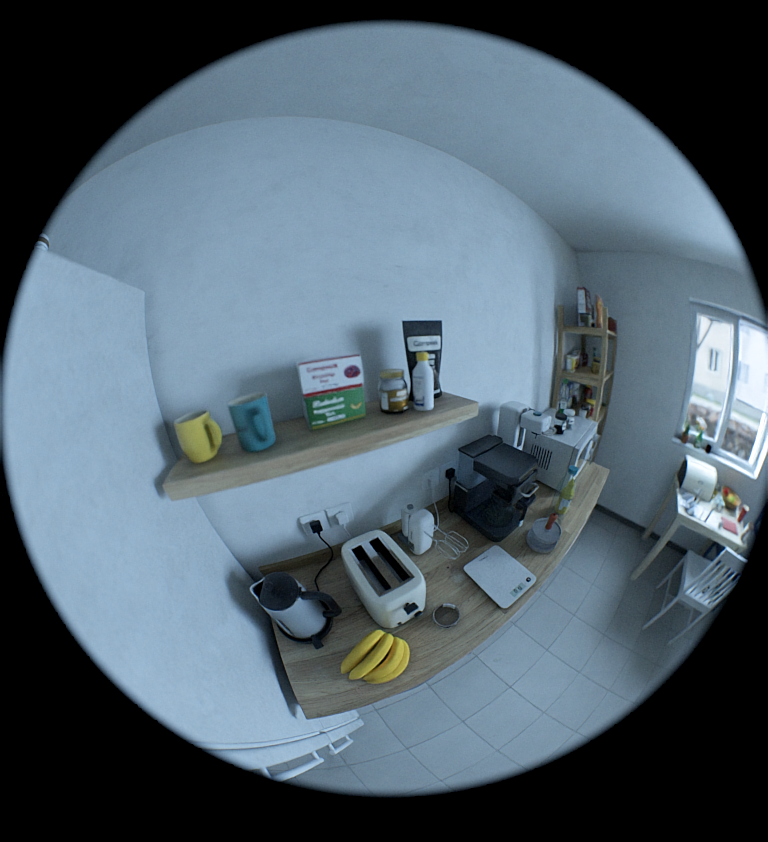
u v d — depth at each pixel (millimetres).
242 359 445
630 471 1167
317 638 373
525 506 660
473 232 652
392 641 352
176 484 261
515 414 795
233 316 406
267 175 305
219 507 482
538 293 948
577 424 954
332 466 631
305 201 387
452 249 631
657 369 858
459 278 675
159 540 203
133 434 220
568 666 346
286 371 505
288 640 360
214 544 412
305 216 404
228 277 371
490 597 480
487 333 804
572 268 1184
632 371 1089
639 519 1006
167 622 102
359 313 554
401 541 765
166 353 339
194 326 363
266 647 318
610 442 1370
